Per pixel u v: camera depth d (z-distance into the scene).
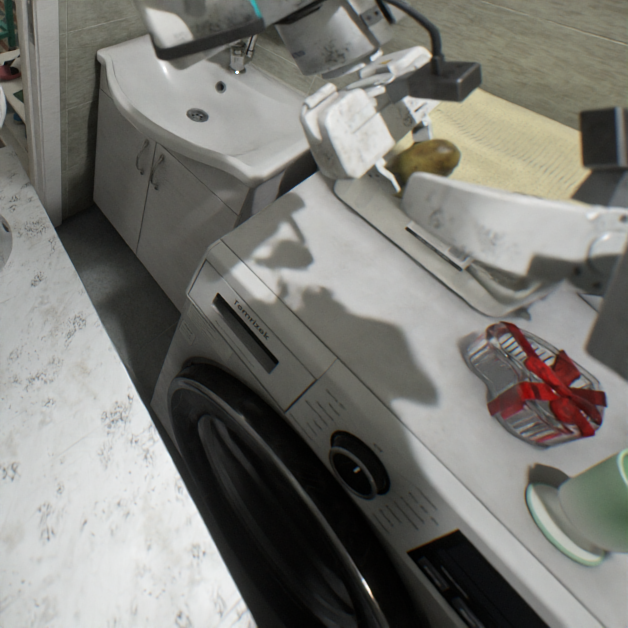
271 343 0.621
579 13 0.650
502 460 0.482
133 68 1.278
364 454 0.515
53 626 0.355
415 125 0.433
